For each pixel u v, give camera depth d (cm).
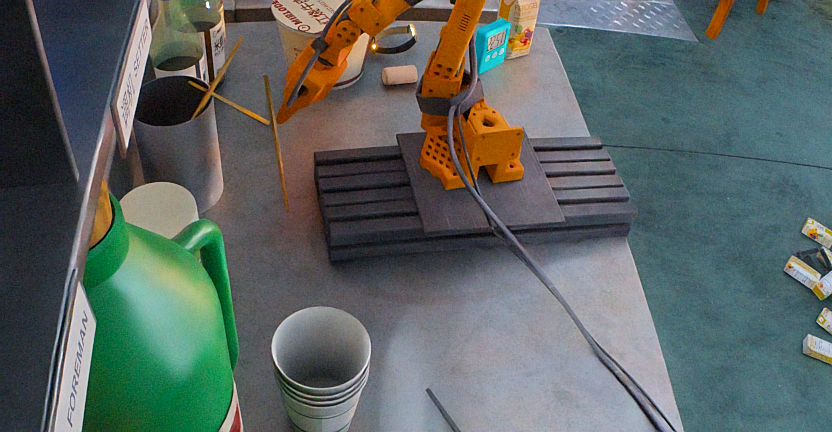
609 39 246.0
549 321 77.2
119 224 34.6
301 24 85.7
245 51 98.4
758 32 261.0
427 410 71.6
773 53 253.8
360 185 80.3
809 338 178.9
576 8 255.1
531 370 74.2
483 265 80.5
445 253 81.1
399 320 76.6
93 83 26.1
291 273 79.1
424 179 80.1
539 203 79.1
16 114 20.7
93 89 25.9
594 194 81.1
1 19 17.8
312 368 68.2
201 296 40.4
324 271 79.4
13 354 20.1
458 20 66.4
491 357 74.8
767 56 252.0
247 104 92.6
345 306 77.2
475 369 74.0
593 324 77.2
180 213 68.9
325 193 80.4
